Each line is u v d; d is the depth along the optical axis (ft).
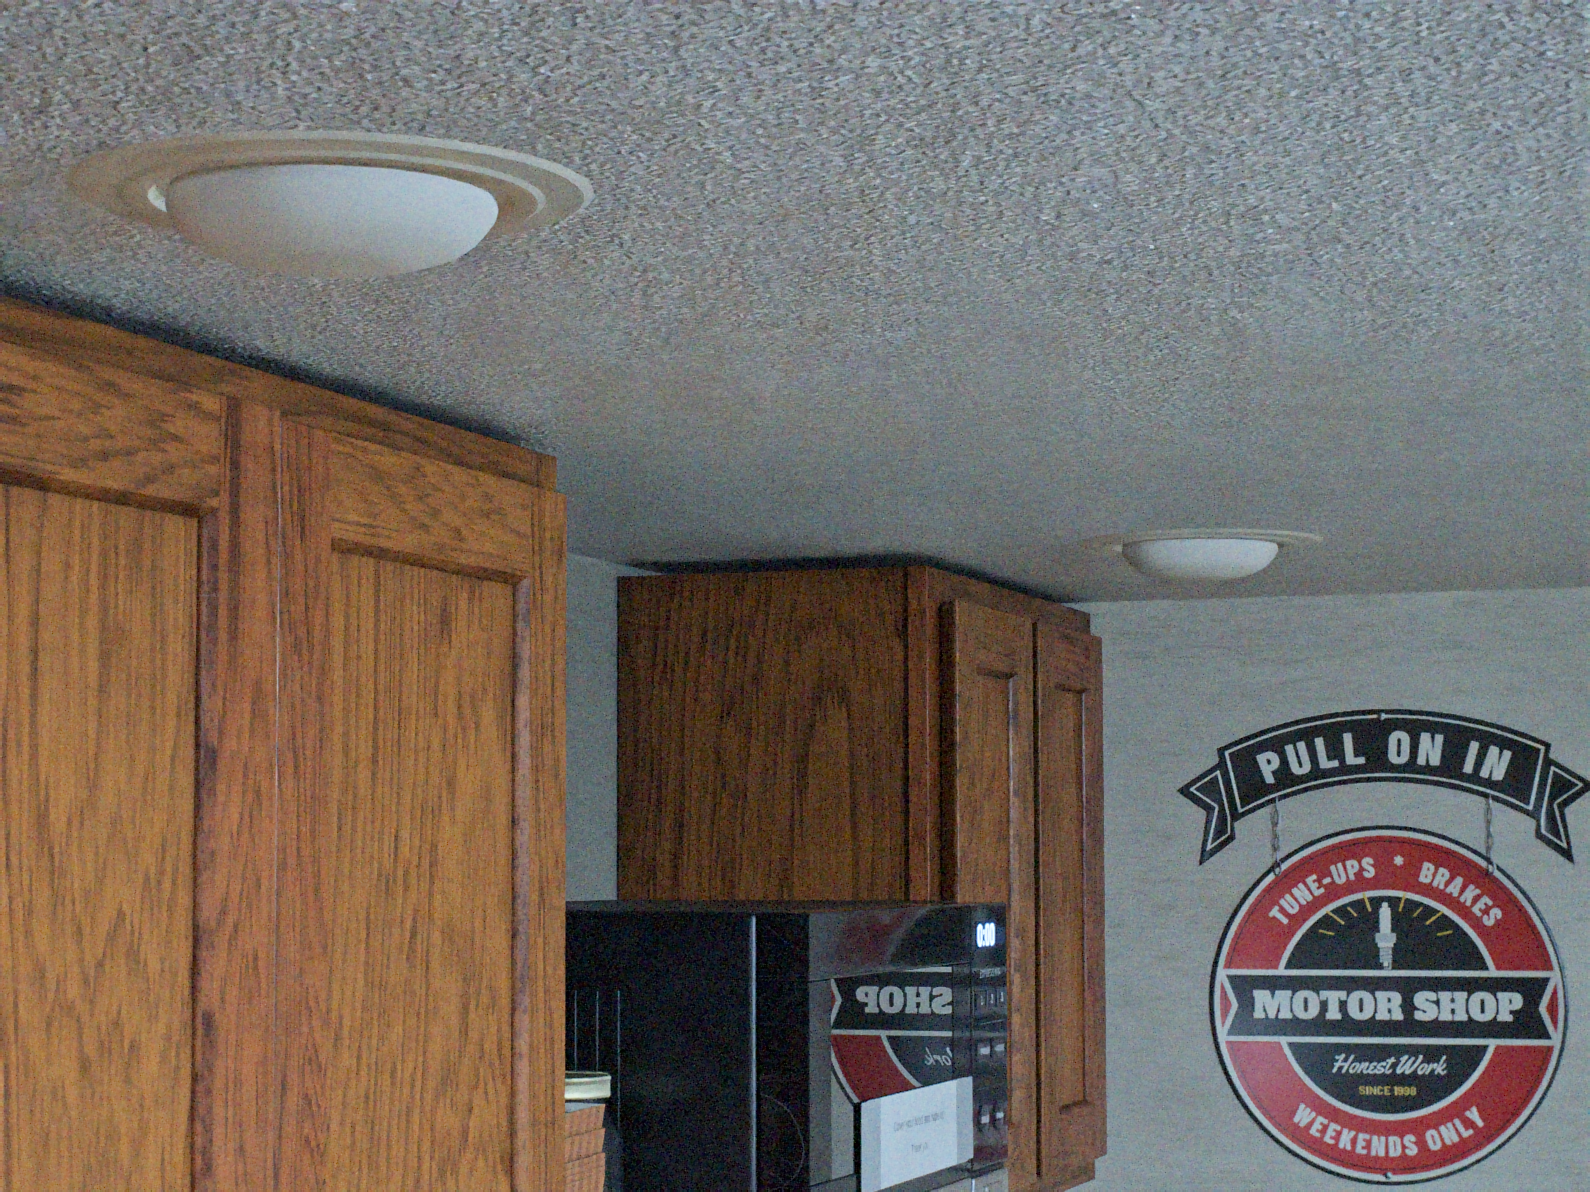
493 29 3.373
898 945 7.847
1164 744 10.958
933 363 5.686
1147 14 3.318
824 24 3.358
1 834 4.581
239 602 5.157
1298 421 6.456
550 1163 6.385
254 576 5.203
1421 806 10.638
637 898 9.469
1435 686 10.654
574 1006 7.388
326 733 5.532
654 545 9.015
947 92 3.660
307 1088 5.423
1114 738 11.021
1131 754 10.996
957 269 4.771
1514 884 10.500
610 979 7.367
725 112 3.757
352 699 5.693
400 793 5.863
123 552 4.900
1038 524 8.466
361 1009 5.687
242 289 4.920
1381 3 3.273
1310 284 4.899
